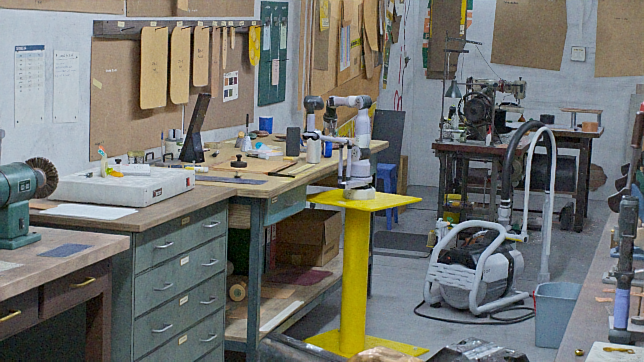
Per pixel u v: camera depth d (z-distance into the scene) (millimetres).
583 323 2908
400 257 7737
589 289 3273
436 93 10801
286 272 6008
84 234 3747
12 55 4267
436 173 10897
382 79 9641
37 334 4017
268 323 5016
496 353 3726
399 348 5611
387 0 9413
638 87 10270
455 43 10656
